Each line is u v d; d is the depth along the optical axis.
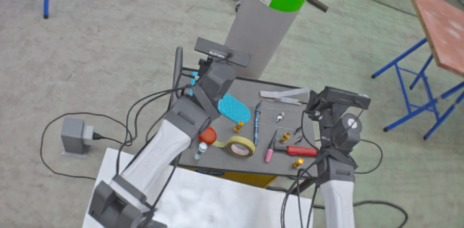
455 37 1.890
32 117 1.712
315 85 2.463
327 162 0.778
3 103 1.692
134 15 2.317
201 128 0.691
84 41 2.080
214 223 1.050
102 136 1.639
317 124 2.275
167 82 2.103
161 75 2.117
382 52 2.963
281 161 1.259
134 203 0.579
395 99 2.672
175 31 2.345
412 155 2.398
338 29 2.926
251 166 1.212
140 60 2.130
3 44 1.881
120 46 2.142
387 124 2.485
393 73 2.850
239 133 1.271
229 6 2.649
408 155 2.385
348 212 0.712
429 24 1.841
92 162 1.698
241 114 1.312
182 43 2.305
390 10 3.453
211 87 0.698
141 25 2.286
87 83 1.931
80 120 1.589
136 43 2.192
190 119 0.680
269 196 1.155
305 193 1.970
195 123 0.676
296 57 2.560
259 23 1.352
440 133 2.643
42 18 2.075
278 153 1.274
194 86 0.702
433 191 2.275
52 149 1.661
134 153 1.798
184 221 1.026
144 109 1.957
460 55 1.787
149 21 2.326
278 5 1.261
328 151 0.772
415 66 3.035
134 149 1.810
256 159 1.233
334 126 0.789
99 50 2.078
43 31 2.024
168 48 2.247
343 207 0.716
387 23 3.277
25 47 1.922
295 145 1.315
